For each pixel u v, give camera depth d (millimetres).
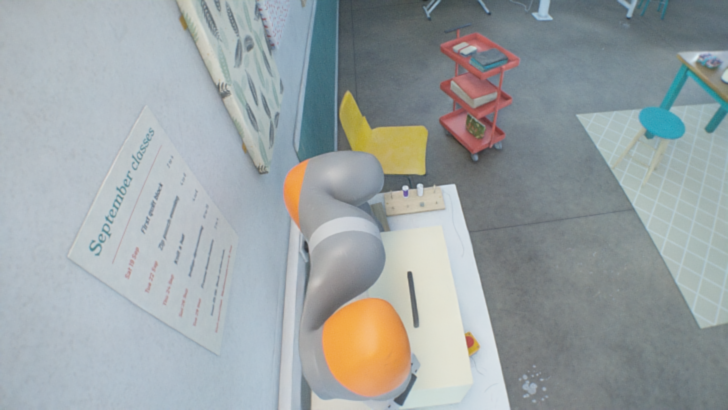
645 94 2992
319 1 2888
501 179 2555
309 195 698
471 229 2326
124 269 470
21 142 328
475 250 2227
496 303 1997
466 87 2439
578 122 2841
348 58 3849
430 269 1018
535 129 2839
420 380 834
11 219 310
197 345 632
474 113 2340
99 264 423
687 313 1777
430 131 2954
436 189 1606
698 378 1566
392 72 3572
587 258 2087
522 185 2499
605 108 2919
